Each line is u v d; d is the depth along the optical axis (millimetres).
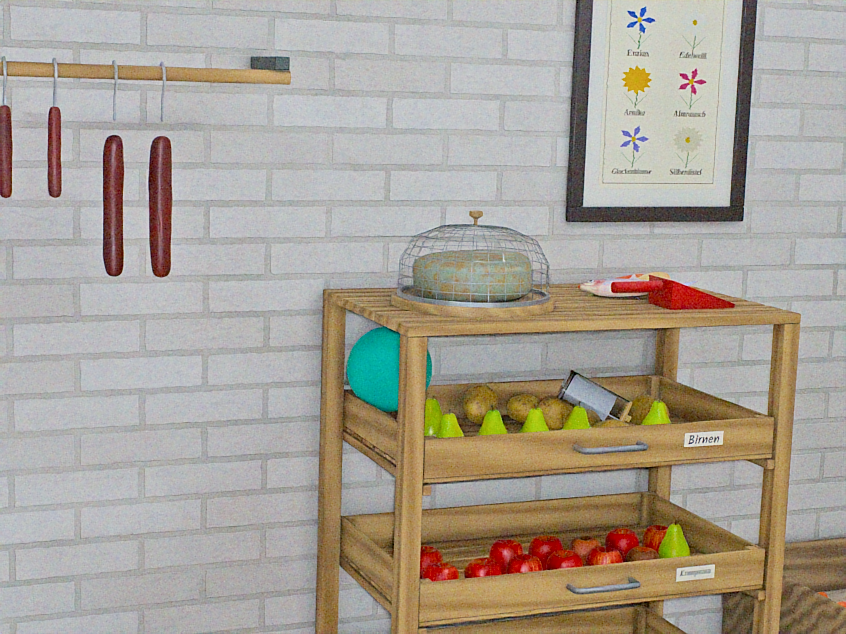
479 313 2912
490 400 3312
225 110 3100
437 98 3269
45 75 2791
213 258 3139
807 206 3670
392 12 3201
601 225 3467
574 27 3365
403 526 2837
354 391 3190
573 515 3518
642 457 3019
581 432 2958
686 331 3596
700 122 3508
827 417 3789
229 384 3193
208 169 3106
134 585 3184
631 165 3458
